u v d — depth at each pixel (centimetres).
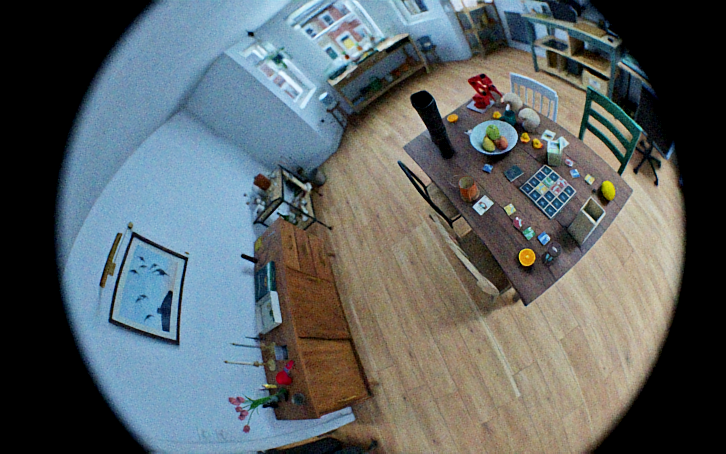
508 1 128.8
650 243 56.3
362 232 227.3
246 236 189.6
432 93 261.8
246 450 59.9
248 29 156.0
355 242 227.1
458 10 180.4
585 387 59.4
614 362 51.3
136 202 90.6
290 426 97.6
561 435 49.1
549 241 67.5
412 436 111.5
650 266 52.4
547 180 74.3
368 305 187.7
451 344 135.0
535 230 72.9
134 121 68.4
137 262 77.1
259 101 227.4
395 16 230.6
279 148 291.7
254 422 81.5
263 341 129.4
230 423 68.8
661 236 46.7
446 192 105.6
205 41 87.9
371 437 125.5
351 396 114.8
